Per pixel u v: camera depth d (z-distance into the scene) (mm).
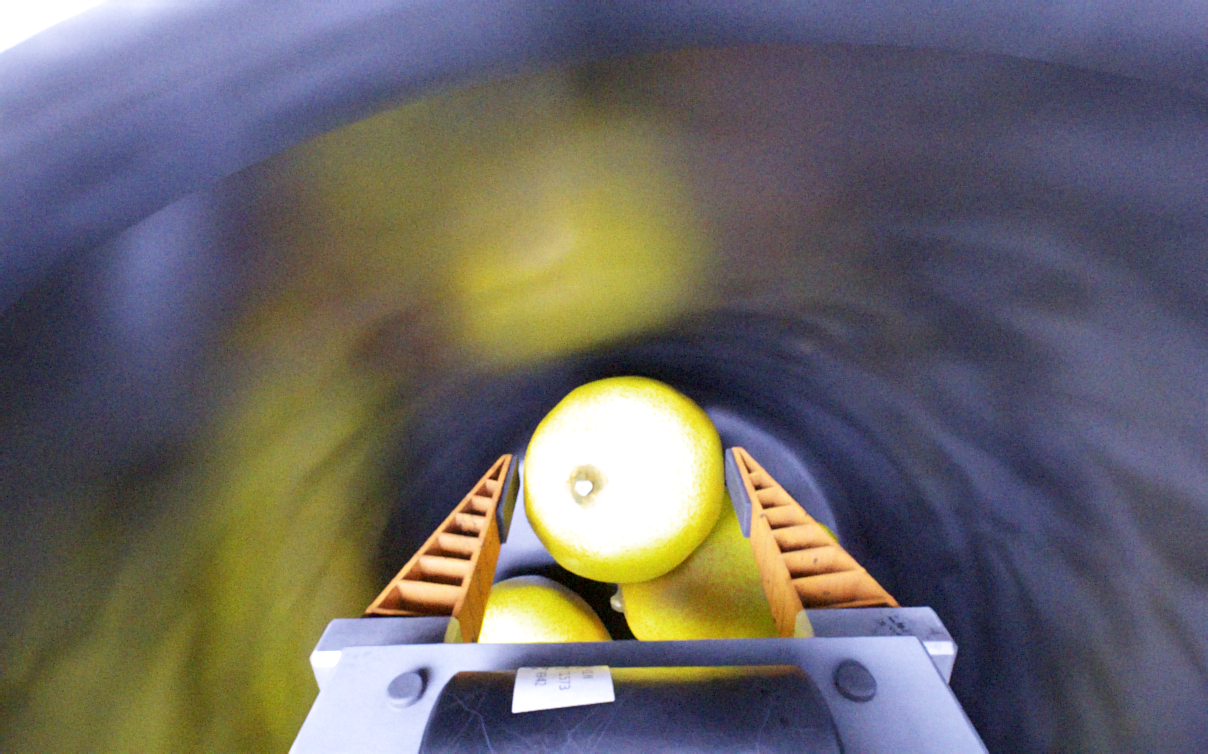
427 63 55
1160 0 52
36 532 89
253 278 77
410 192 74
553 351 181
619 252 112
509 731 75
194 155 56
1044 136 69
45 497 86
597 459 178
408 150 66
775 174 85
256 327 88
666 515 179
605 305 146
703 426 197
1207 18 52
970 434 172
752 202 94
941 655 116
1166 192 72
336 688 101
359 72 54
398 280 96
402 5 51
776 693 79
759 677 83
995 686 212
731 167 83
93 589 106
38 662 103
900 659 101
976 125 70
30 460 79
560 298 133
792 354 190
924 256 105
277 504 143
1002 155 74
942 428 181
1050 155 72
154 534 112
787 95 67
